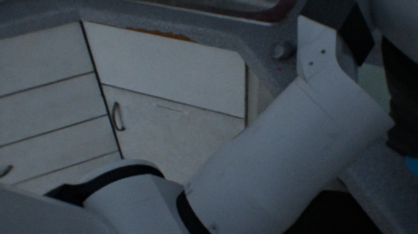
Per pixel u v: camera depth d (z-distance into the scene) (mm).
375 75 682
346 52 292
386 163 624
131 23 965
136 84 1132
